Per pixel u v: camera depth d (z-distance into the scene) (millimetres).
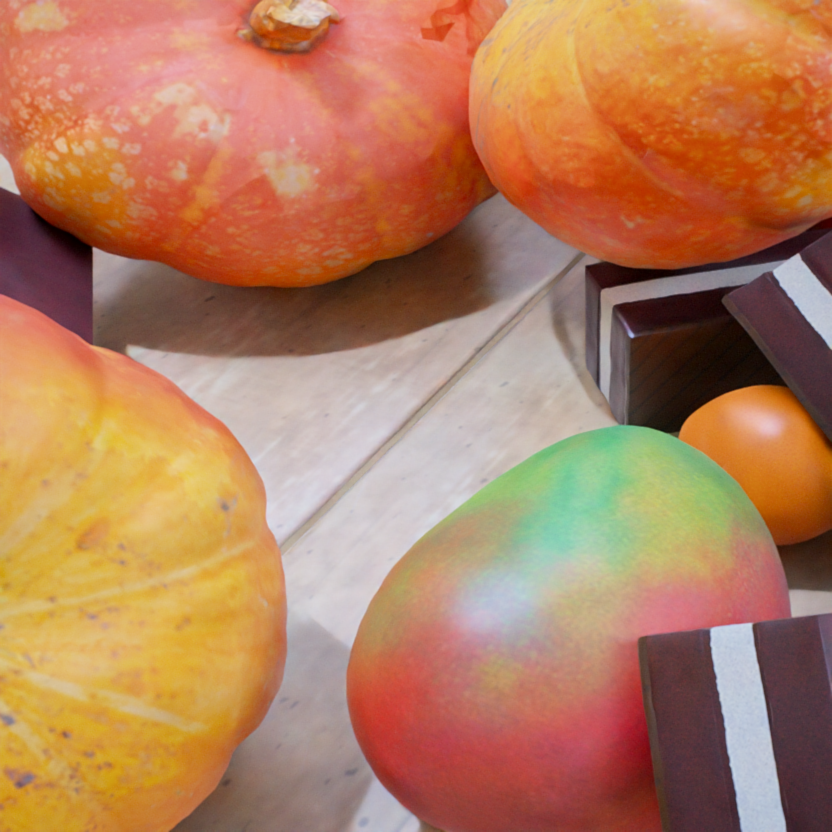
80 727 304
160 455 322
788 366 397
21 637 302
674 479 339
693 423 422
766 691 275
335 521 450
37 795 301
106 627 309
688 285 452
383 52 481
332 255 496
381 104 481
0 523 297
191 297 541
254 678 334
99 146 466
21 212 509
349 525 448
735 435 408
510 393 492
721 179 384
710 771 281
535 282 538
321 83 476
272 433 482
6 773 297
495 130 428
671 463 345
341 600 425
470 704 298
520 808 303
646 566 314
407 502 455
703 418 419
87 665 305
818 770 265
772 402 409
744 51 362
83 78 464
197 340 521
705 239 411
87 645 307
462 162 501
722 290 449
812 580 423
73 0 464
